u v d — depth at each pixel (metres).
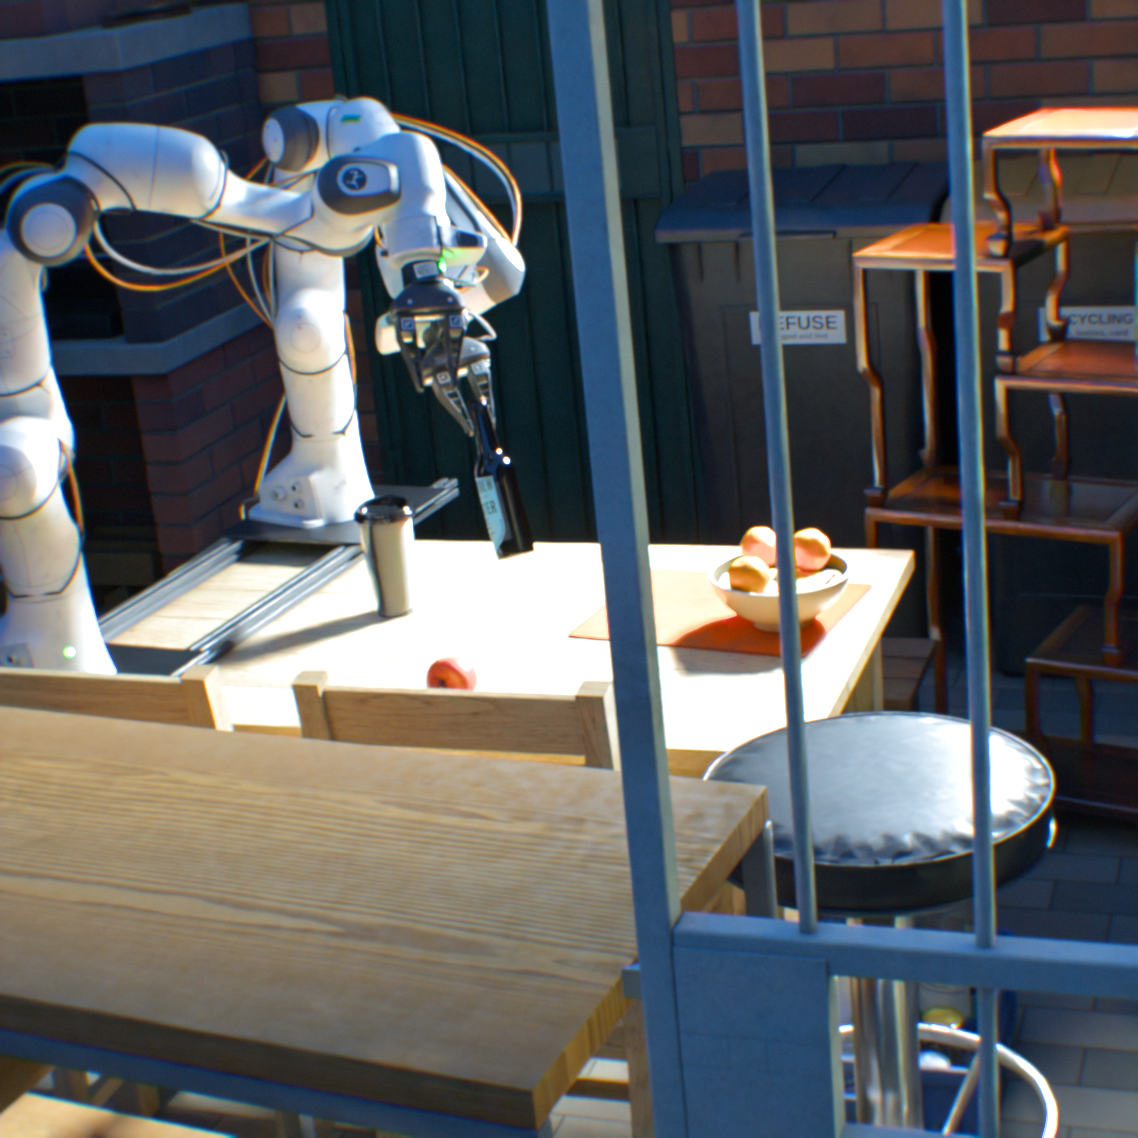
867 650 2.864
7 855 1.857
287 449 5.491
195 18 4.975
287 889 1.745
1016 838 2.124
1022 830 2.124
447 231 2.751
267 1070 1.525
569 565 3.271
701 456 4.531
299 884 1.751
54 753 2.071
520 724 2.363
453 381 2.738
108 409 5.658
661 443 5.303
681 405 5.222
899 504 3.700
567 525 5.471
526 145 7.492
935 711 4.048
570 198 1.167
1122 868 3.638
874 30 4.743
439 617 3.103
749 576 2.851
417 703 2.392
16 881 1.806
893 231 4.149
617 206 1.179
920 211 4.154
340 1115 1.509
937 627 3.998
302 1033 1.524
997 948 1.252
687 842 1.757
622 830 1.790
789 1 4.789
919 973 1.266
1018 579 4.384
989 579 4.428
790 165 4.917
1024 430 4.252
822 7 4.764
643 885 1.309
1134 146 3.218
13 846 1.874
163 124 4.853
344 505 3.477
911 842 2.105
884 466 3.669
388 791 1.912
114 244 4.834
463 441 5.486
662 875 1.302
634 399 1.217
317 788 1.932
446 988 1.566
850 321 4.279
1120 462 4.213
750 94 1.120
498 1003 1.539
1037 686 3.634
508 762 1.947
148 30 4.774
